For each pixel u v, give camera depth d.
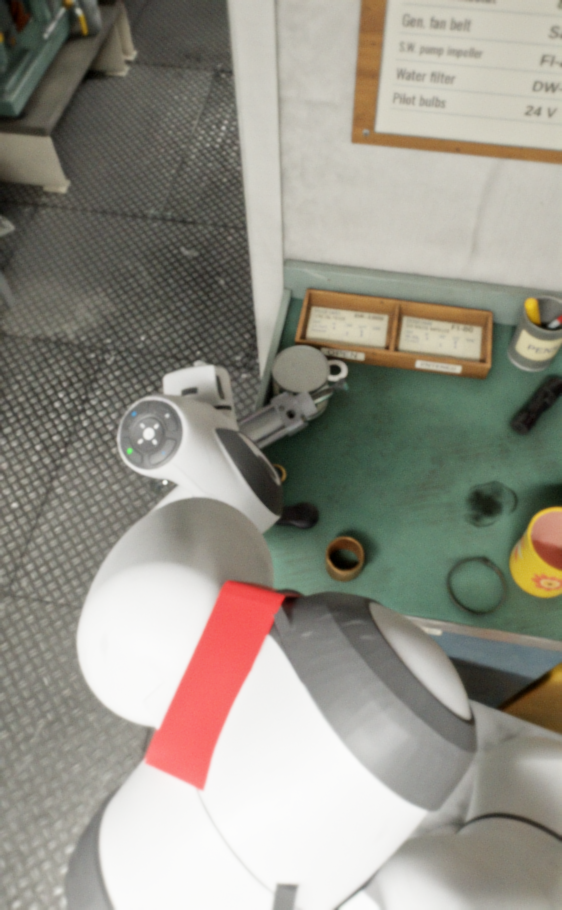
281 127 0.925
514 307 1.099
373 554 0.934
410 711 0.272
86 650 0.346
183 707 0.308
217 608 0.331
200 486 0.645
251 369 2.242
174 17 3.335
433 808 0.286
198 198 2.668
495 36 0.760
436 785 0.278
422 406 1.056
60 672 1.759
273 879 0.274
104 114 2.950
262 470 0.666
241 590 0.333
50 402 2.187
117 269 2.481
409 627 0.310
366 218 1.031
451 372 1.078
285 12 0.795
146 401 0.648
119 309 2.383
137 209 2.642
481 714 0.886
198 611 0.339
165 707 0.332
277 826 0.272
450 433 1.030
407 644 0.296
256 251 1.119
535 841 0.428
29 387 2.218
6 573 1.897
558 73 0.782
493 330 1.130
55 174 2.657
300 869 0.274
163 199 2.668
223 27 3.284
